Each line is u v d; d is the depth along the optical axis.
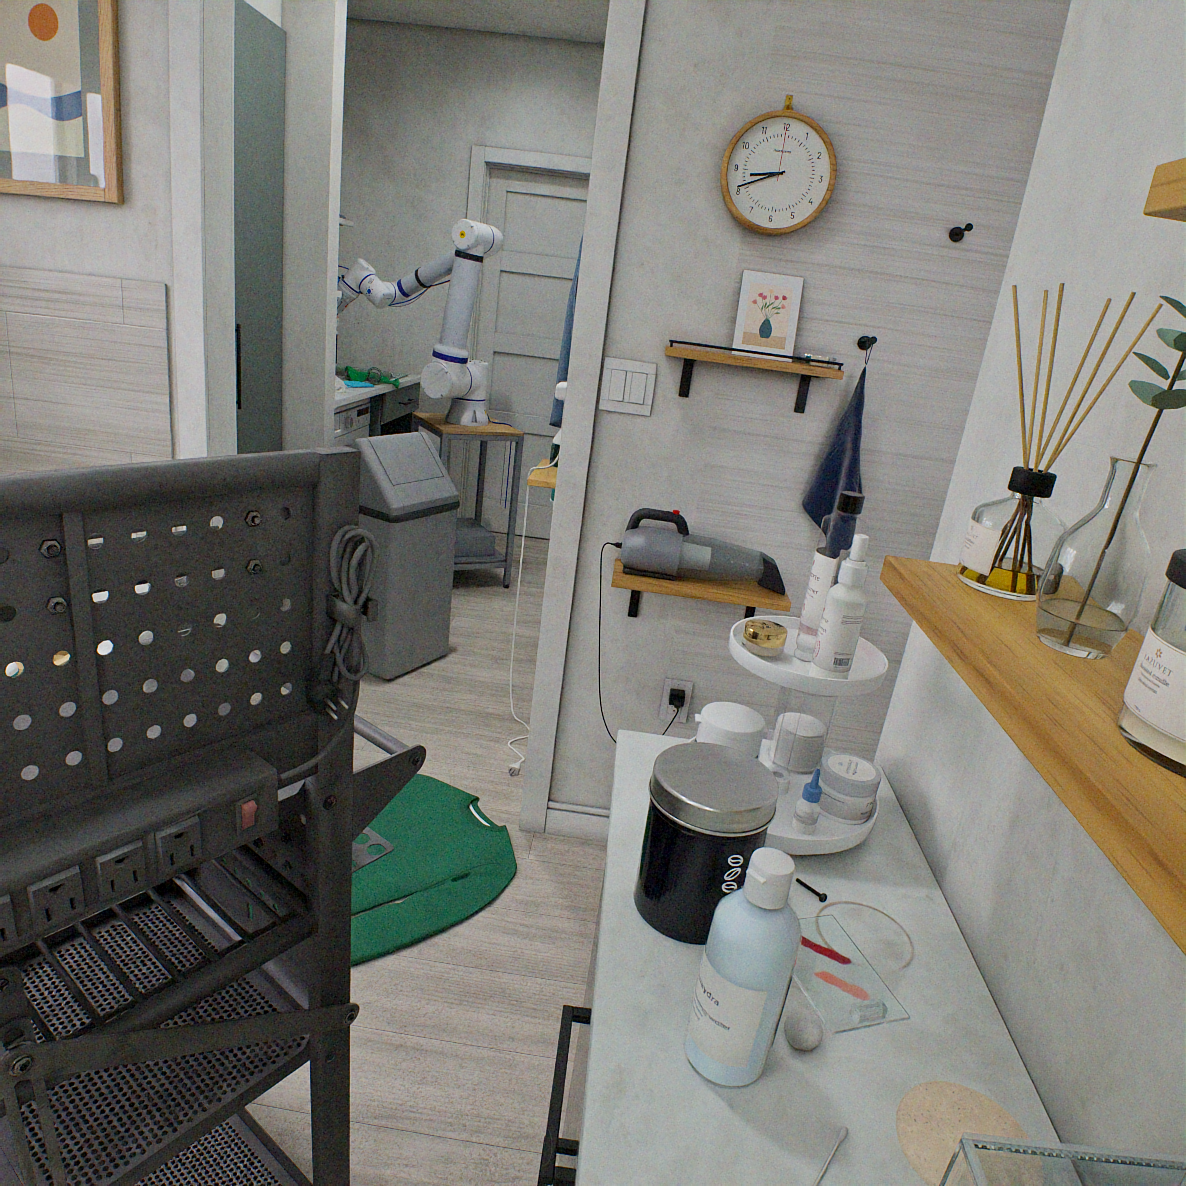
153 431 1.900
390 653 2.852
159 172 1.713
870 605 1.919
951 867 0.785
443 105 4.036
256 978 1.032
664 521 1.800
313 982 0.890
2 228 1.775
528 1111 1.420
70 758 0.842
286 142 2.648
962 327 1.698
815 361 1.644
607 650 2.008
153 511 0.590
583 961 1.774
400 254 4.293
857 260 1.671
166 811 0.604
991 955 0.683
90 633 0.573
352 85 4.033
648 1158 0.504
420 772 2.388
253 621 0.688
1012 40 1.515
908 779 0.927
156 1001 0.731
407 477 2.769
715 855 0.655
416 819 2.144
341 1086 0.964
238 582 0.665
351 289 3.614
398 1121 1.371
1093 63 0.706
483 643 3.316
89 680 0.582
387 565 2.739
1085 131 0.708
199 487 0.604
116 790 0.619
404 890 1.892
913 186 1.616
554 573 1.937
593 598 1.965
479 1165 1.316
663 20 1.552
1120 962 0.517
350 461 0.705
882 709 2.006
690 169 1.638
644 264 1.706
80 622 0.565
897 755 0.973
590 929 1.870
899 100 1.567
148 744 0.643
